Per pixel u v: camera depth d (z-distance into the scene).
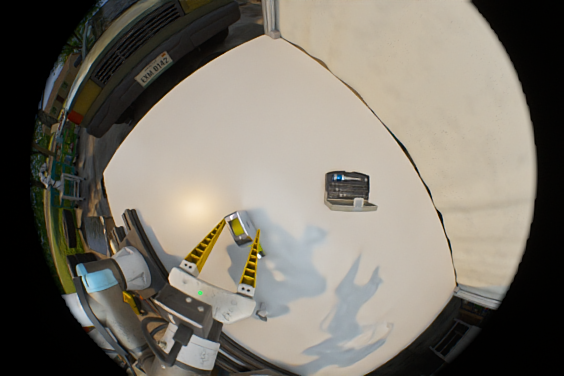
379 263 0.300
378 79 0.285
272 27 0.393
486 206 0.129
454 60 0.092
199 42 0.822
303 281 0.296
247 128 0.358
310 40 0.355
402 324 0.245
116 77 0.510
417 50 0.148
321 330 0.264
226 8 0.700
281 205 0.328
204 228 0.317
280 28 0.391
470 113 0.122
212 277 0.295
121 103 0.675
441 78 0.142
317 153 0.348
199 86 0.386
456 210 0.245
